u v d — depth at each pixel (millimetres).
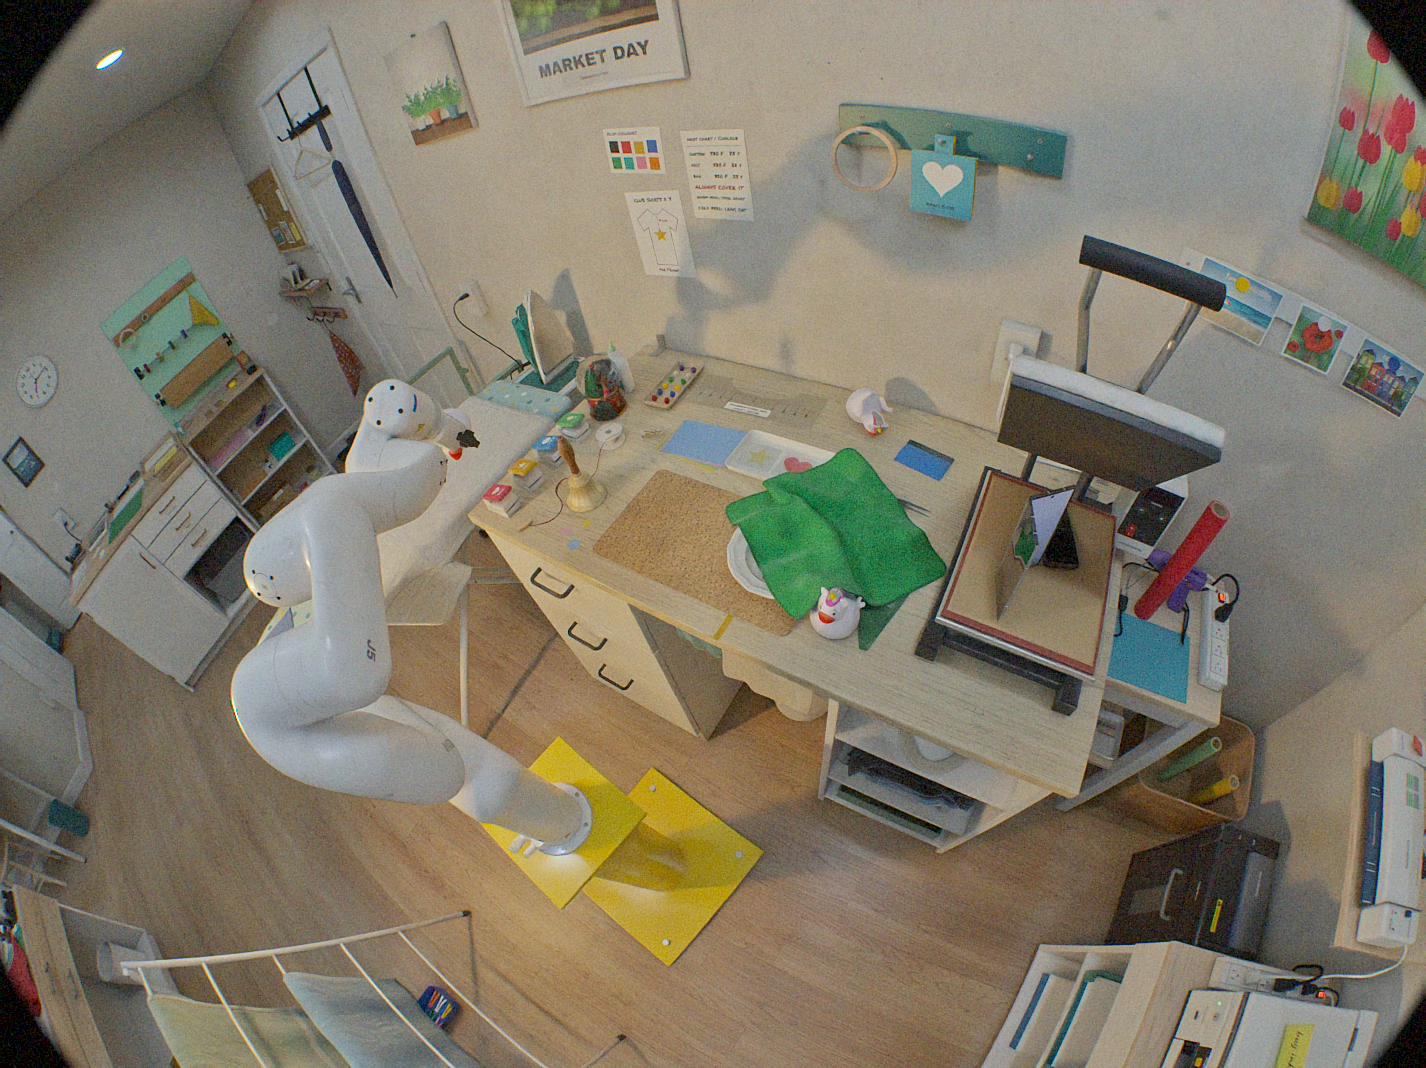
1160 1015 479
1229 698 1098
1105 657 711
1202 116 405
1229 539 835
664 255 1133
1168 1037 449
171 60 807
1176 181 499
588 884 1381
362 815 1561
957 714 705
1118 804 1217
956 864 1293
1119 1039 510
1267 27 245
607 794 850
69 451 1414
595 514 1030
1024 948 1103
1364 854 356
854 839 1390
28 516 1256
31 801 1255
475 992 1188
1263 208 433
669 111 841
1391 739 395
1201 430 390
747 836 1439
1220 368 646
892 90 639
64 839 1386
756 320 1154
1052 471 949
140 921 1194
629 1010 1152
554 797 734
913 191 719
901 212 800
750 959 1219
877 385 1116
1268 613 865
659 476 1065
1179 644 823
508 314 1597
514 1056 1064
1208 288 343
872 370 1094
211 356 1936
